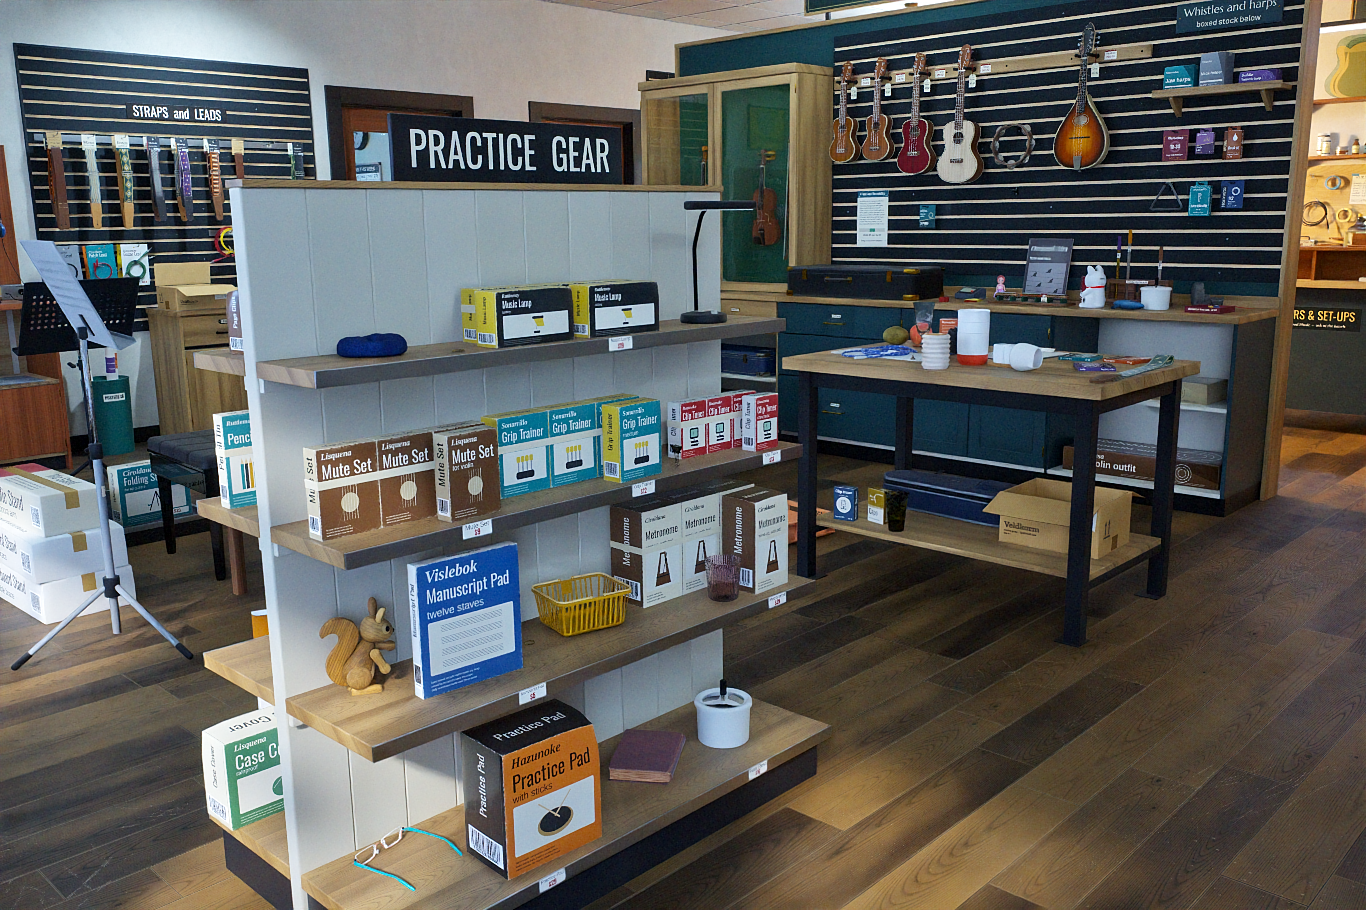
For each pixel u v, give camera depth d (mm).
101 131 6596
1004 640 3549
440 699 2007
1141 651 3444
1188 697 3114
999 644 3516
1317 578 4102
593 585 2526
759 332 2519
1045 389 3381
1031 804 2562
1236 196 5044
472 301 2125
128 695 3226
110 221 6694
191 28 6899
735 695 2632
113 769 2788
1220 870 2296
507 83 8589
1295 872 2285
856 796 2608
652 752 2482
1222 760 2755
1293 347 6833
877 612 3815
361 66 7724
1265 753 2787
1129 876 2279
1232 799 2572
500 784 2030
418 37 8003
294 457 1975
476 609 2053
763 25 9990
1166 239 5328
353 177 7868
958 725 2963
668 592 2509
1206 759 2761
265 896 2237
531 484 2174
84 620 3845
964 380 3562
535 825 2085
